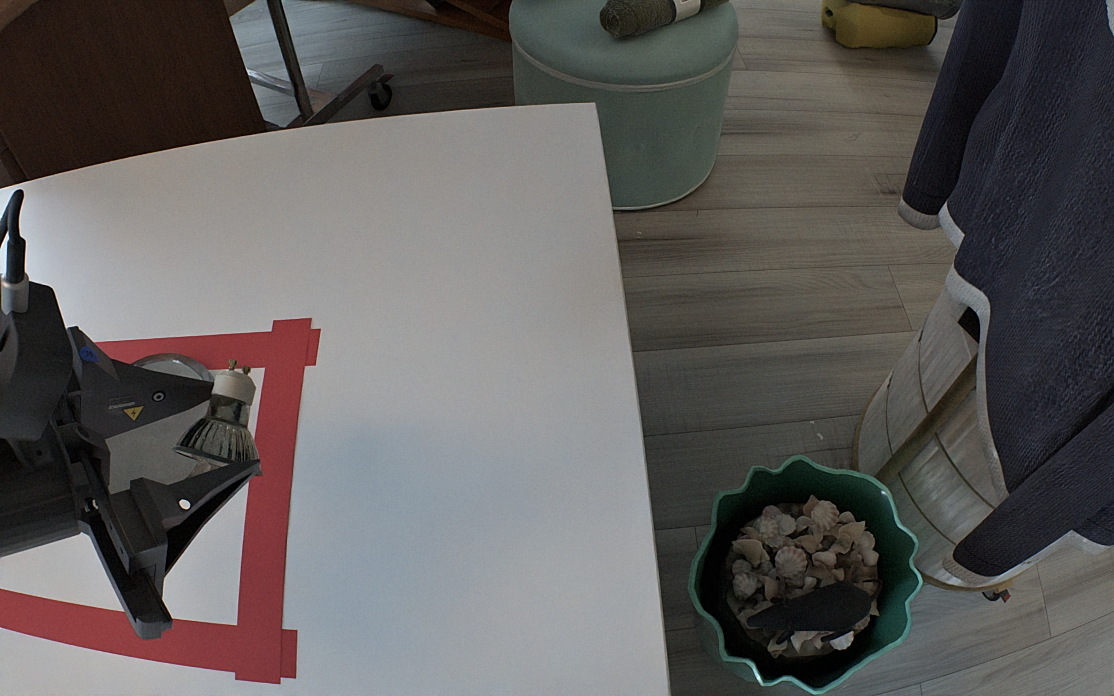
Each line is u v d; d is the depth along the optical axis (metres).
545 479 0.435
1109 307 0.385
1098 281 0.414
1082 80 0.463
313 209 0.561
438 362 0.481
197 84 0.916
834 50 1.987
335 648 0.377
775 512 0.941
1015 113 0.552
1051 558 1.125
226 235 0.550
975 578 0.578
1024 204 0.592
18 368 0.183
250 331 0.497
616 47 1.265
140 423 0.323
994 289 0.663
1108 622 1.030
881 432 1.068
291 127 1.558
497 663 0.374
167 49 0.832
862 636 0.894
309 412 0.461
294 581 0.399
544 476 0.436
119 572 0.244
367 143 0.602
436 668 0.372
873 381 1.360
